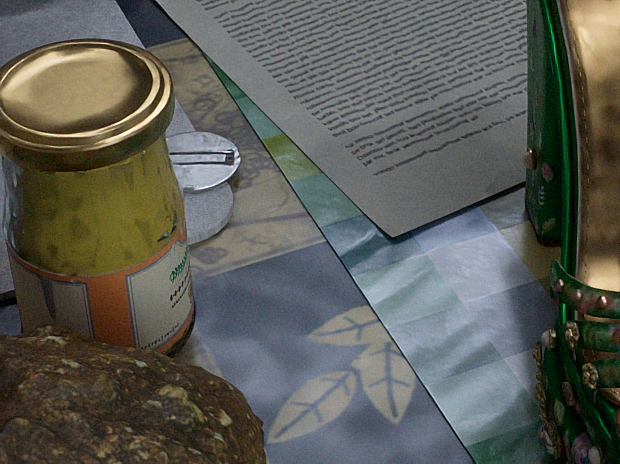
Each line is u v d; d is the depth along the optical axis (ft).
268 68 2.322
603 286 1.684
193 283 1.982
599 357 1.649
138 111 1.645
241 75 2.311
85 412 1.443
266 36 2.385
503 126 2.199
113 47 1.738
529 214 2.045
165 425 1.472
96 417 1.440
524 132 2.187
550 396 1.693
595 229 1.695
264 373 1.860
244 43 2.373
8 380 1.466
